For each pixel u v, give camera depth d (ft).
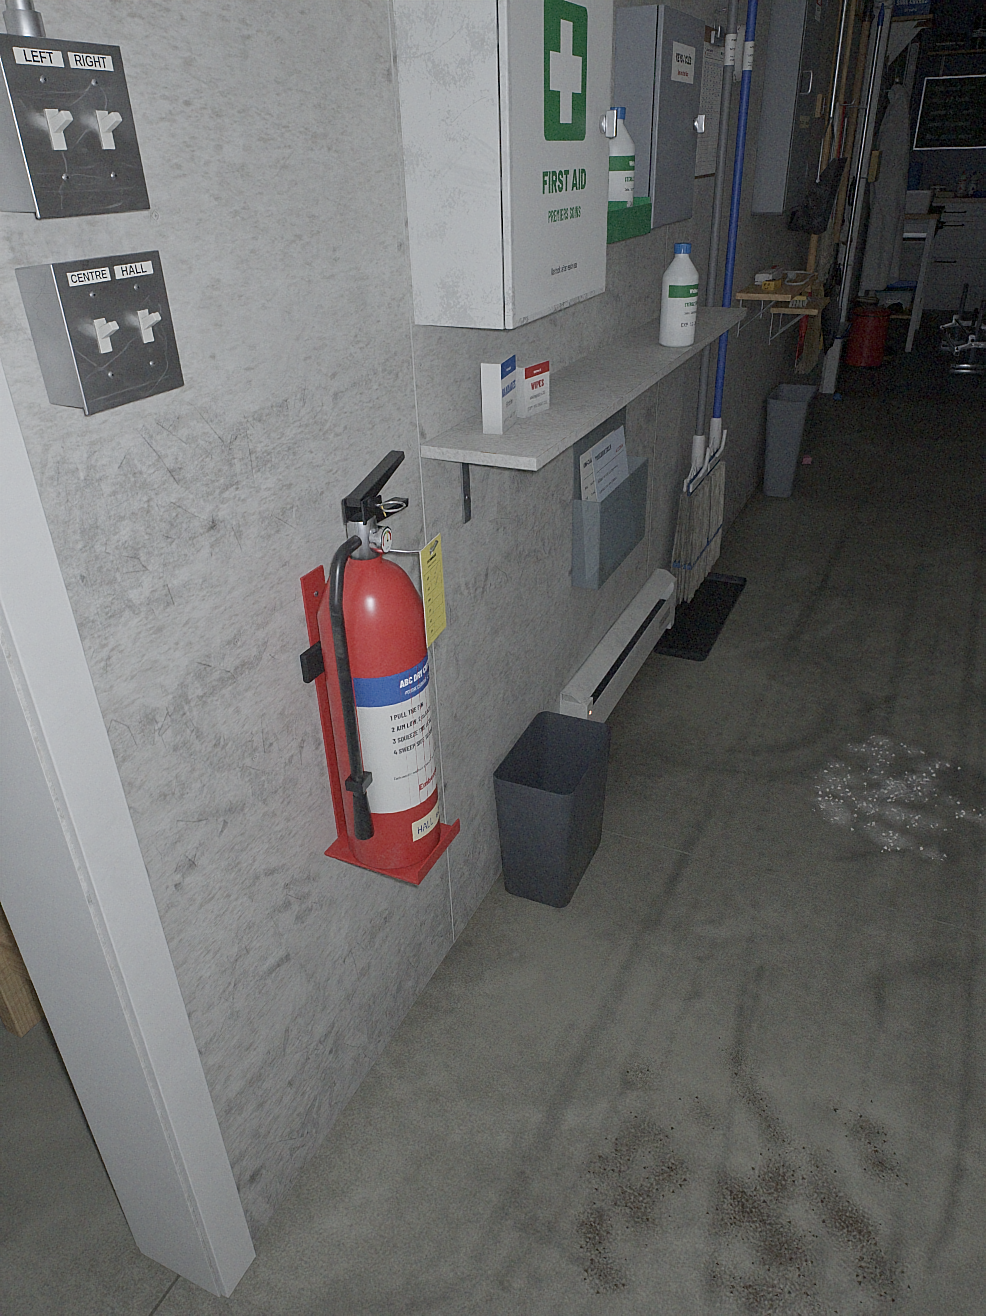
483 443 4.199
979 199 25.066
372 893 4.626
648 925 5.866
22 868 2.940
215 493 3.044
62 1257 4.171
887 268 20.108
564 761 6.432
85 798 2.721
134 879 2.975
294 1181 4.442
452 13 3.346
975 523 11.866
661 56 5.367
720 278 8.931
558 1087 4.867
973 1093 4.779
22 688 2.485
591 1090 4.847
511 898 6.108
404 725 3.626
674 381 8.085
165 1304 3.989
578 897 6.101
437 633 3.669
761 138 9.250
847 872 6.249
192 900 3.332
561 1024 5.218
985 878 6.166
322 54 3.120
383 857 3.918
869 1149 4.527
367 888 4.566
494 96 3.415
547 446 4.132
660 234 6.924
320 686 3.809
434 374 4.215
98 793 2.764
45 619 2.473
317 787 3.964
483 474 4.888
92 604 2.662
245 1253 4.063
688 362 8.408
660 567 8.901
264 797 3.621
